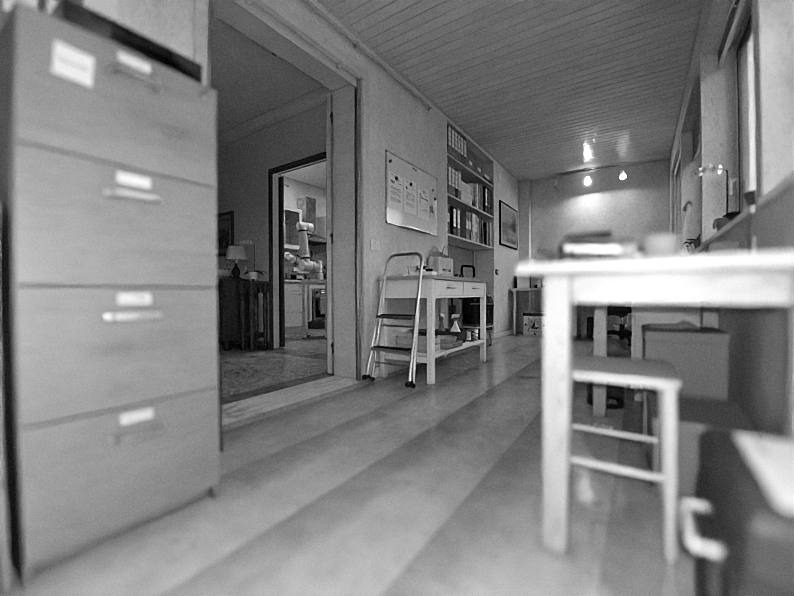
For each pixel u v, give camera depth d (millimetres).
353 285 2814
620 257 795
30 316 792
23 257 781
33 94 790
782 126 1235
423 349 2778
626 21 2522
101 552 908
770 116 1252
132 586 802
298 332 6171
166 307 1030
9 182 786
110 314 914
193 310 1094
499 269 5397
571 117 3955
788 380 697
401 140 3187
